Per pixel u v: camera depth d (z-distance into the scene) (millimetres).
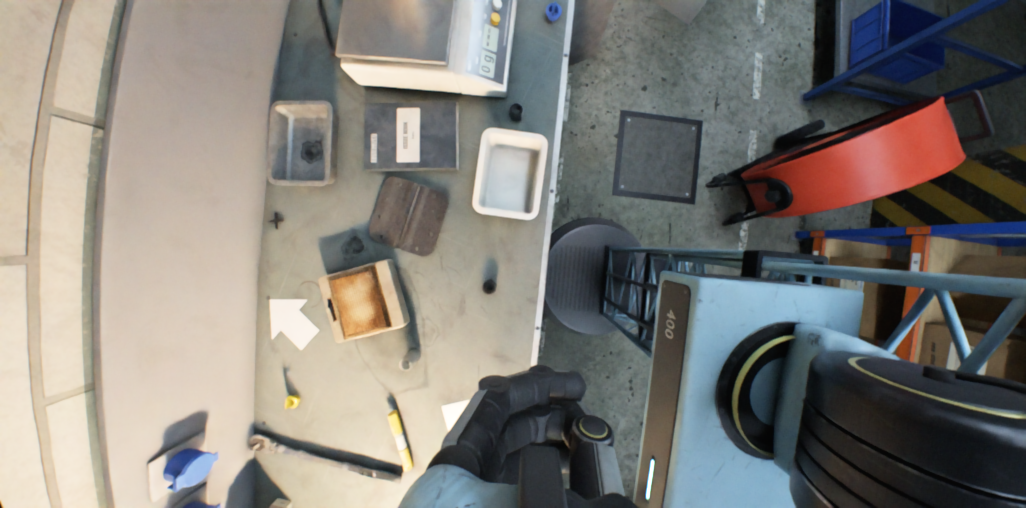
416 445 563
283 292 552
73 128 277
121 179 323
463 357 559
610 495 99
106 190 309
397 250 552
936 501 113
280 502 554
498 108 547
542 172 492
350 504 565
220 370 482
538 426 180
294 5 537
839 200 866
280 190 547
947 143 713
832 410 164
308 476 562
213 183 444
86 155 294
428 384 560
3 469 209
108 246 316
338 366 557
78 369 298
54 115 258
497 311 557
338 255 551
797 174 938
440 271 554
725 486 257
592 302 1159
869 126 848
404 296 555
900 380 148
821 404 174
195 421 439
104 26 287
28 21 214
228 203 474
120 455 331
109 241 317
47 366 267
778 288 253
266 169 542
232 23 434
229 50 437
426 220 542
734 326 253
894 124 733
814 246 1354
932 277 210
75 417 293
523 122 549
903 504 123
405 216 543
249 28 464
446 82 496
